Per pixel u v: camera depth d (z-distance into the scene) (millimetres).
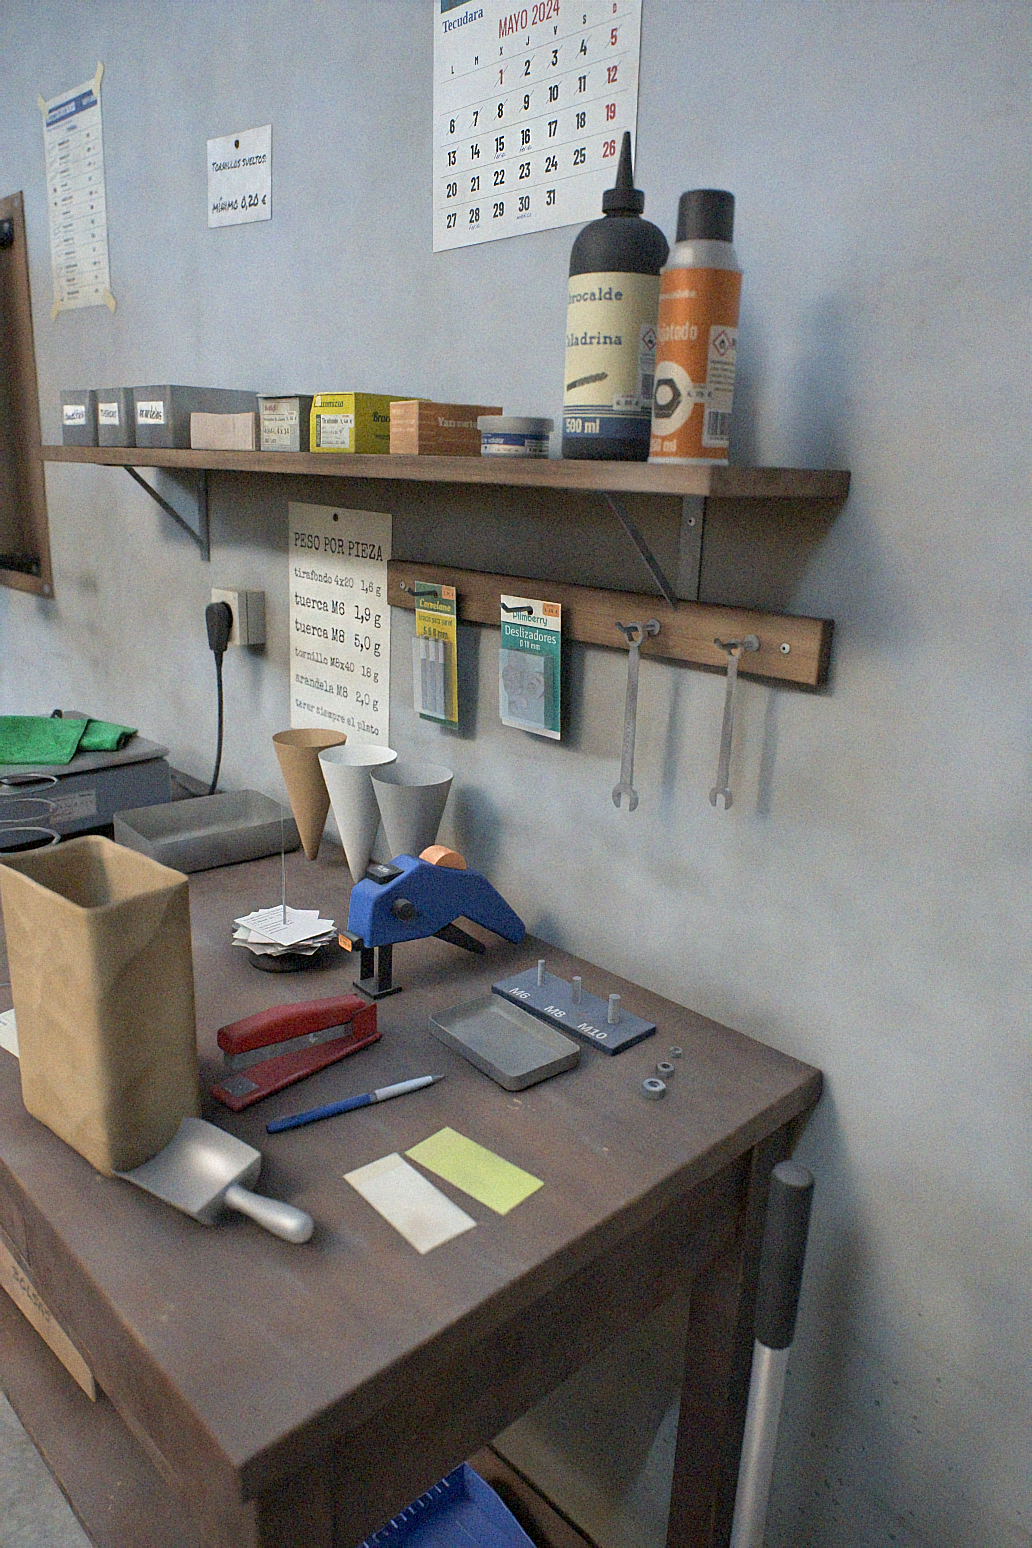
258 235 1277
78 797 1318
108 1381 729
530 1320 714
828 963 869
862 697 808
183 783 1567
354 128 1120
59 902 682
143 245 1481
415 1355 593
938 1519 878
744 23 785
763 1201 905
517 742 1094
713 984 959
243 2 1223
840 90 742
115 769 1348
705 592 896
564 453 813
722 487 679
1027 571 706
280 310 1270
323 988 991
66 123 1586
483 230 1009
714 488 673
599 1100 831
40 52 1613
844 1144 886
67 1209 689
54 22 1565
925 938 802
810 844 862
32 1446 1490
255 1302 619
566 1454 1235
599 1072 869
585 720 1019
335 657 1304
